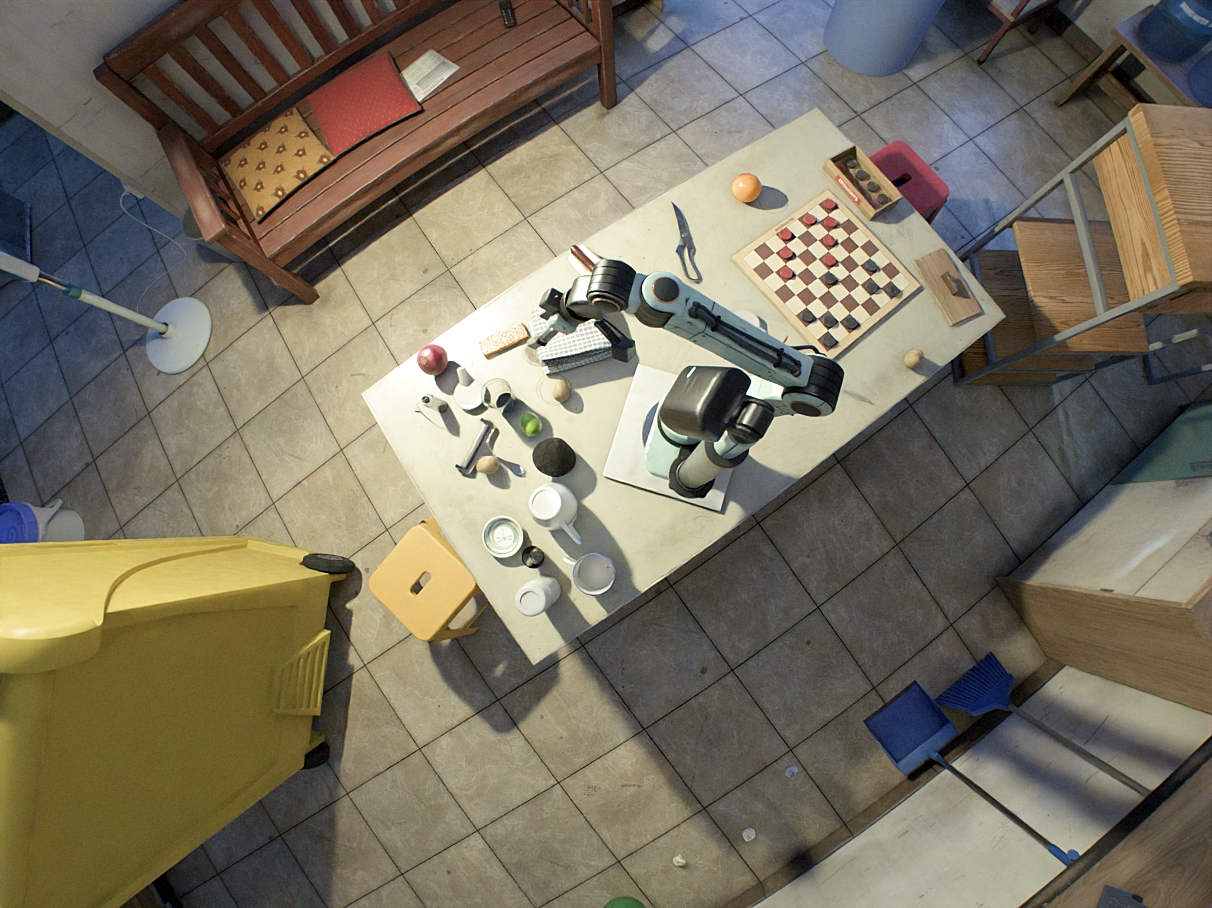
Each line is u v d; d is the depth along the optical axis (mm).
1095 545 1490
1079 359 1620
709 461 580
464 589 1429
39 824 746
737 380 429
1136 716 1277
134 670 944
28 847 644
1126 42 1650
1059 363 1622
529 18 1793
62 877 787
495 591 1138
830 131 1256
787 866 1665
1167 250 968
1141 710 1281
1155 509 1412
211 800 1190
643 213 1243
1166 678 1203
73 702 809
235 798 1264
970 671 1716
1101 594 1284
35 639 640
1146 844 772
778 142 1257
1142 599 1155
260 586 1330
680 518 1140
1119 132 1048
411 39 1809
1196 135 956
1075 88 1922
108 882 884
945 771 1611
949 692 1704
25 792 638
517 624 1126
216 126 1678
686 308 521
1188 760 809
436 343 1223
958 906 1154
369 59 1807
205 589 1163
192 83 1544
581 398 1186
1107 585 1296
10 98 1232
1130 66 1935
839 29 1984
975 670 1709
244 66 1610
